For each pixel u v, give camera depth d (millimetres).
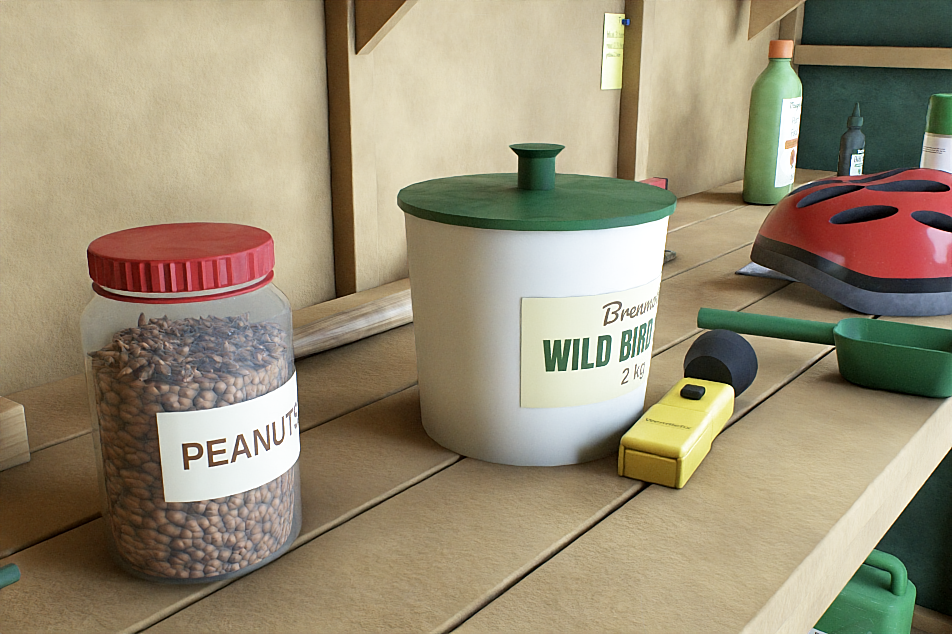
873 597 1613
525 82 1206
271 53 892
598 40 1319
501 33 1151
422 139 1076
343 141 956
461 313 583
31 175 736
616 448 622
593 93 1334
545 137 1262
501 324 574
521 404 588
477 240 561
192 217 857
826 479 588
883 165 1765
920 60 1657
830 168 1824
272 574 485
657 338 846
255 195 907
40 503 554
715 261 1116
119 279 437
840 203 928
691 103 1569
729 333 697
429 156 1090
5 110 712
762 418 677
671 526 532
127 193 803
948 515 1834
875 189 943
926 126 1224
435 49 1066
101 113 772
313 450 624
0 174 718
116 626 443
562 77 1268
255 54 878
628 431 591
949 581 1861
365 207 981
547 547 511
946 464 1815
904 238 901
